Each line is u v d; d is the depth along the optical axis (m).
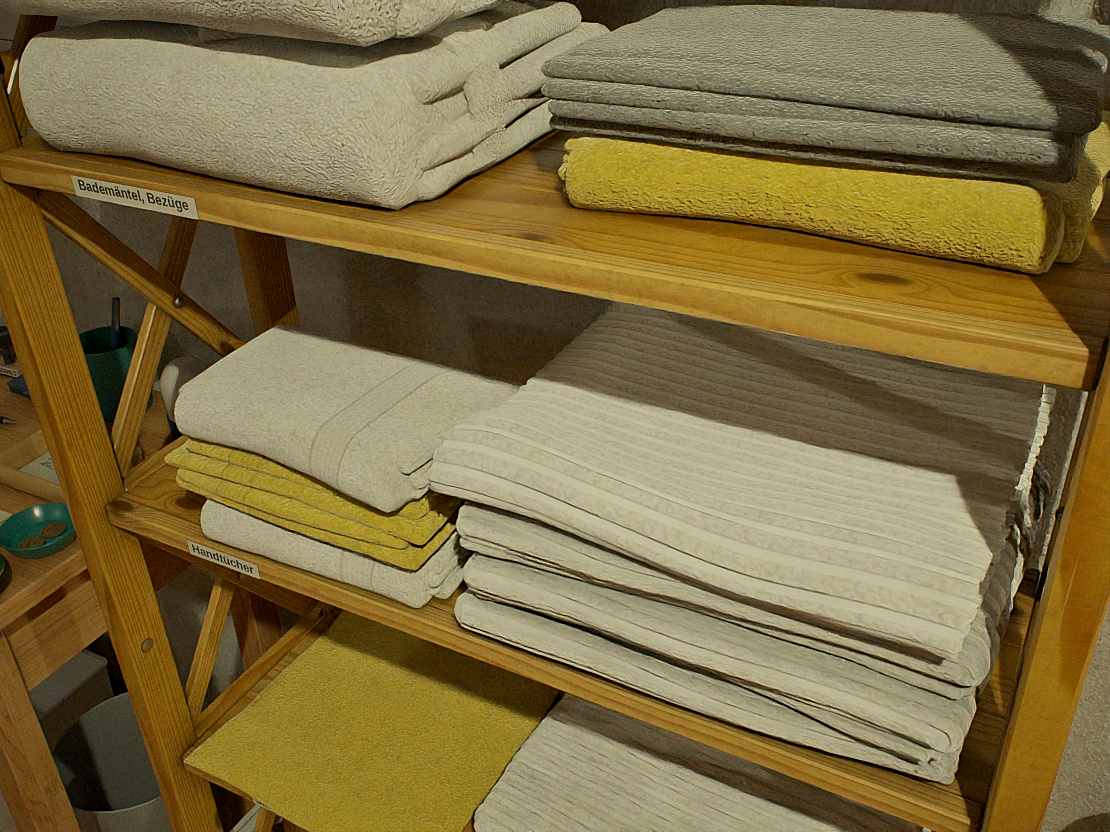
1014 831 0.610
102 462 0.944
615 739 0.994
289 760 1.106
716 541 0.625
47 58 0.740
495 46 0.701
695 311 0.568
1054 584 0.524
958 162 0.550
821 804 0.928
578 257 0.593
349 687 1.191
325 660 1.229
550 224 0.638
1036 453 0.751
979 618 0.618
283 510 0.833
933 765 0.642
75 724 1.589
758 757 0.707
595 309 1.051
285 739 1.130
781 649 0.658
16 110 0.817
